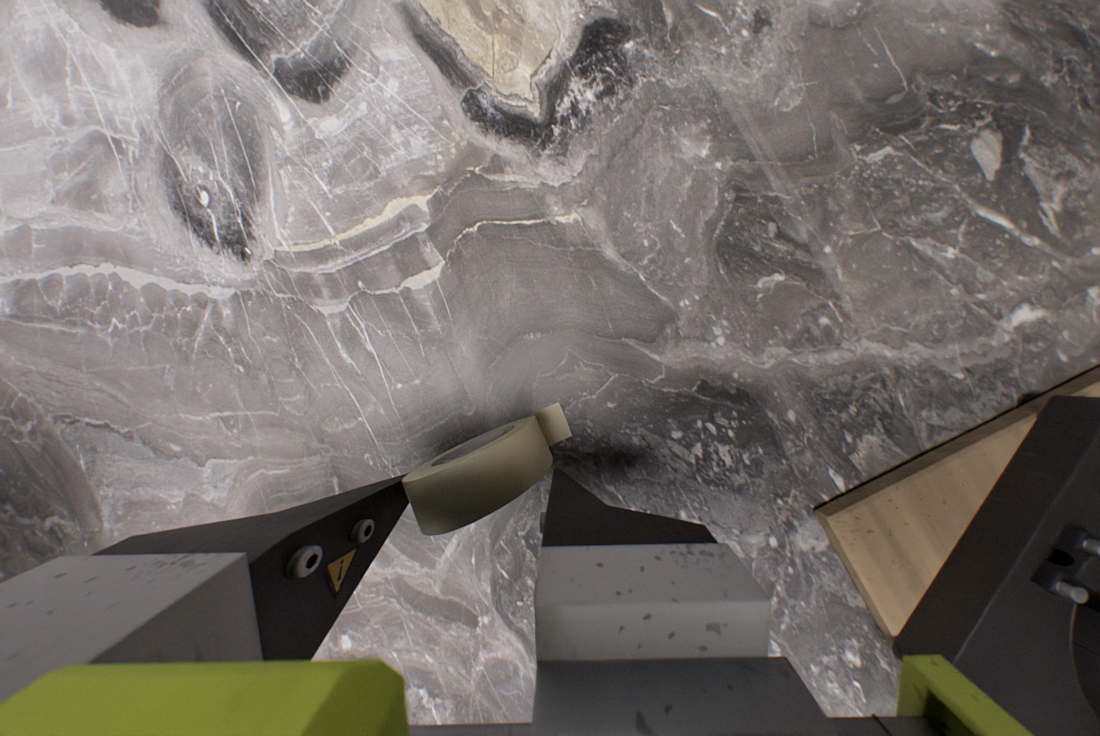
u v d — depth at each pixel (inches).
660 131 5.51
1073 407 4.38
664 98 5.54
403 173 5.68
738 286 5.31
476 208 5.59
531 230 5.52
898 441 5.06
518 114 5.65
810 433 5.13
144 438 5.63
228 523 2.57
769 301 5.27
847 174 5.33
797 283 5.27
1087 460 4.04
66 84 6.09
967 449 4.69
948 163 5.26
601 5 5.69
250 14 5.99
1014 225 5.16
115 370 5.72
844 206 5.30
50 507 5.63
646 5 5.65
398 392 5.47
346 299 5.60
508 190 5.58
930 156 5.28
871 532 4.66
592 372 5.34
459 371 5.44
